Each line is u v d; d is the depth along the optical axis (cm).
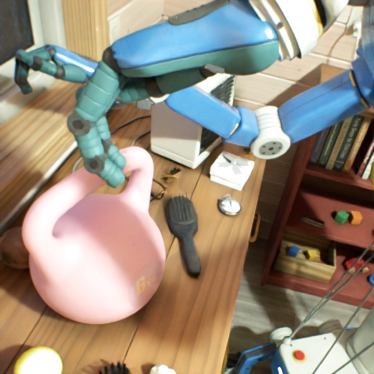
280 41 25.0
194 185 101.7
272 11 23.7
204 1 147.3
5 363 62.2
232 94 108.5
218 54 25.5
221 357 69.5
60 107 94.4
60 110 93.3
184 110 82.8
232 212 94.9
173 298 76.3
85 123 27.9
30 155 79.9
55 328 67.8
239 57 25.2
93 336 68.0
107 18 103.5
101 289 59.3
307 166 151.0
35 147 82.0
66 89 100.4
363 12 27.9
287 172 188.9
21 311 68.9
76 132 28.1
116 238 60.0
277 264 190.5
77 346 66.2
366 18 27.0
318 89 90.4
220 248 87.8
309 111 90.0
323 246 206.5
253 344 171.9
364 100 87.0
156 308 74.1
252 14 24.3
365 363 128.9
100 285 59.0
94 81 26.7
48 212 50.7
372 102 87.1
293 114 92.1
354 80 86.0
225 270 83.6
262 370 164.1
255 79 162.9
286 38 24.7
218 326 73.7
